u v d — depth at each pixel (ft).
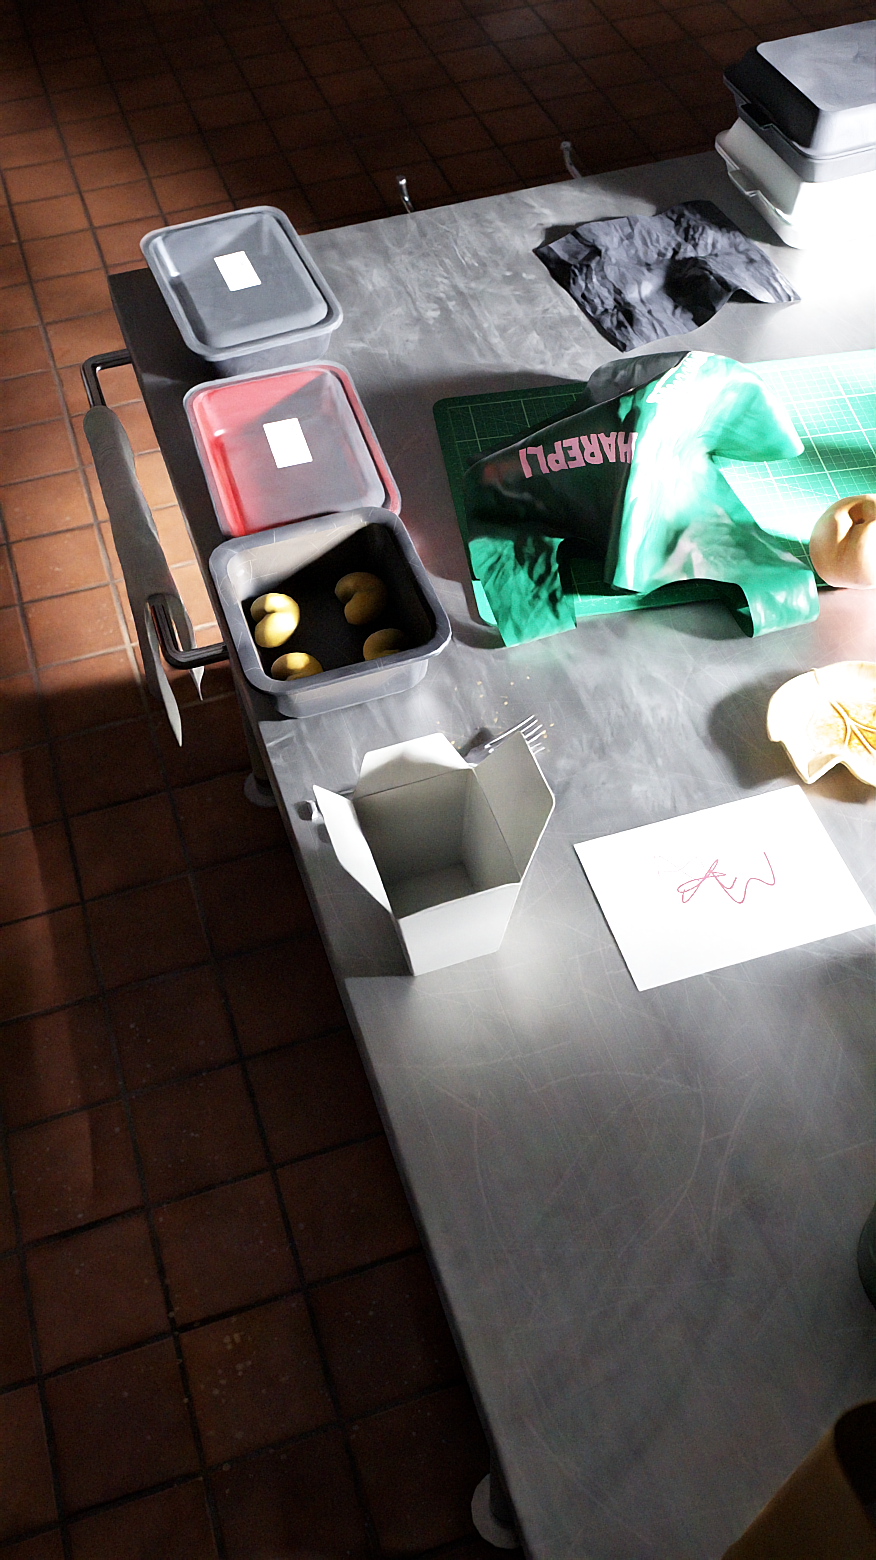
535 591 3.733
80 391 9.017
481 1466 5.125
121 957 6.464
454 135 10.827
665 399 3.738
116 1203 5.759
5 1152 5.905
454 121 10.955
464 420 4.311
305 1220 5.695
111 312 9.532
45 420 8.848
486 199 5.084
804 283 4.720
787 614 3.695
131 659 7.591
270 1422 5.234
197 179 10.535
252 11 12.174
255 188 10.438
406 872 3.293
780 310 4.632
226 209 10.274
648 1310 2.697
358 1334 5.419
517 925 3.226
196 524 4.075
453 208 5.054
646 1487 2.510
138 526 4.118
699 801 3.426
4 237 10.124
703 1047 3.028
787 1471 2.520
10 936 6.548
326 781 3.493
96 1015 6.286
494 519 4.000
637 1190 2.841
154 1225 5.699
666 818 3.398
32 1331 5.457
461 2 12.176
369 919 3.246
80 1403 5.292
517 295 4.720
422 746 3.064
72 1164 5.865
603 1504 2.495
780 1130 2.910
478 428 4.286
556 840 3.367
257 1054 6.149
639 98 11.098
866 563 3.649
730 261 4.740
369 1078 3.069
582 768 3.497
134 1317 5.479
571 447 3.857
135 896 6.665
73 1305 5.513
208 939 6.511
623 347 4.519
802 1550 1.882
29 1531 5.033
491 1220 2.811
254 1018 6.257
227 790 7.035
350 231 4.980
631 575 3.757
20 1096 6.057
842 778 3.458
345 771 3.510
